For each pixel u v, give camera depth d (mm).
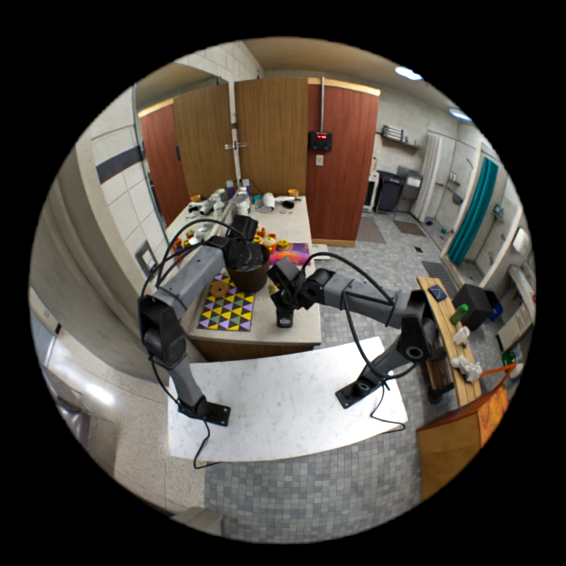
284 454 473
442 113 1565
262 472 951
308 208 2186
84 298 457
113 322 573
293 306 528
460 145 1846
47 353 1216
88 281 442
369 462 946
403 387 1321
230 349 823
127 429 1011
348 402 575
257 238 1131
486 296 1494
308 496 805
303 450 481
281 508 735
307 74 1685
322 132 1466
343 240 2493
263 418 557
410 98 1615
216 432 514
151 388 1318
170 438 474
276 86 885
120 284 425
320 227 2372
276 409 579
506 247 1060
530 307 779
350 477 884
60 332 1524
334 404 583
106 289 429
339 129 1450
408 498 600
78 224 266
